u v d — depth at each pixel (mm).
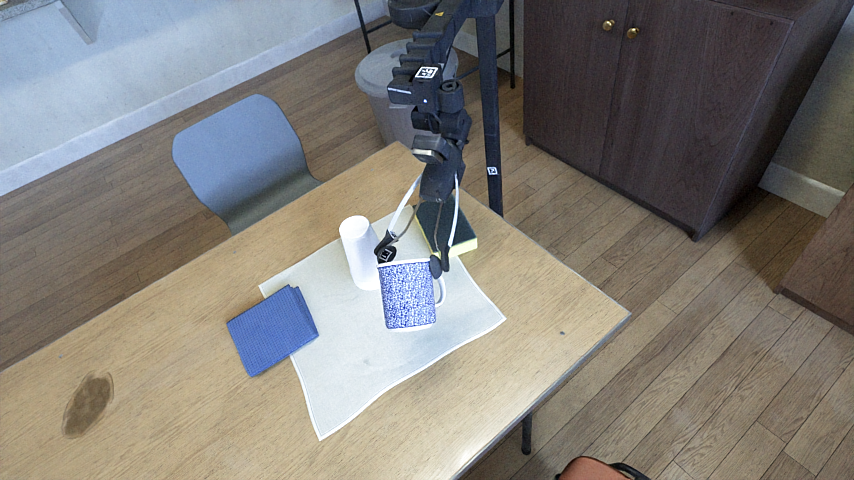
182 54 2862
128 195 2485
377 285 920
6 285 2154
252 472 726
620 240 1804
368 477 696
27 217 2488
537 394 741
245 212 1551
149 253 2155
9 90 2452
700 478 1241
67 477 765
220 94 3093
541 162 2172
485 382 767
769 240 1703
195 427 790
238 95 3047
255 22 3022
